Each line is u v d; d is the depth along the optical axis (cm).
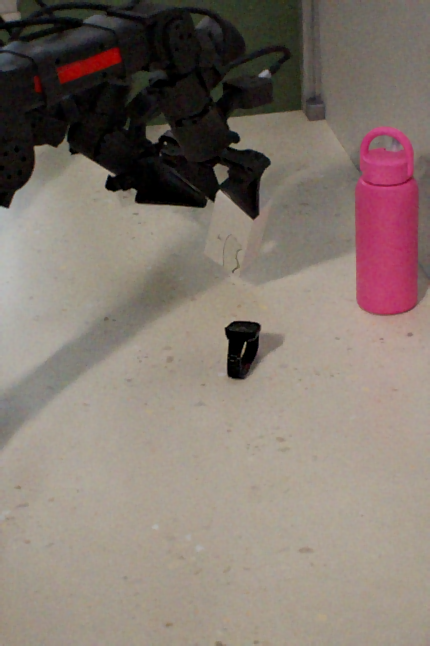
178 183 166.4
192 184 159.6
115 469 139.5
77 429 146.8
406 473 135.7
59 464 140.9
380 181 158.7
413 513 129.7
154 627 117.3
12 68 125.7
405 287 164.4
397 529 127.7
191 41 143.1
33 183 211.9
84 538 129.3
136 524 130.8
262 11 253.2
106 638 116.4
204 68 147.1
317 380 153.0
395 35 176.3
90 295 175.7
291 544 126.6
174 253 185.6
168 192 168.1
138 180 166.4
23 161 129.8
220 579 122.6
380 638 114.4
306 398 149.7
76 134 171.0
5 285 179.8
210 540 127.9
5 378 157.7
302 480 135.7
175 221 195.4
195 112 148.2
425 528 127.5
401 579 121.1
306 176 207.8
